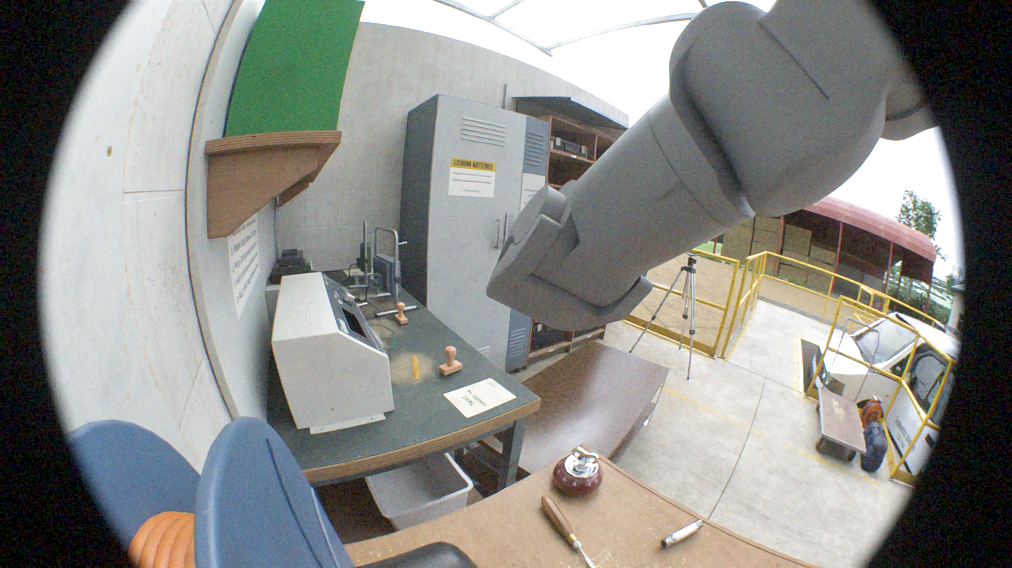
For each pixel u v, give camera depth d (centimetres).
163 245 16.2
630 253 13.4
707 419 172.0
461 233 173.5
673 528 29.5
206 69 16.9
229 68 22.3
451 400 69.6
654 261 13.5
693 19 6.0
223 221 29.2
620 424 118.8
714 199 8.7
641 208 11.3
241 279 49.3
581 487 38.5
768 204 6.8
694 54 6.8
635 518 33.3
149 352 11.5
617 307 18.2
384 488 98.9
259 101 30.7
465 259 179.6
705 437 153.7
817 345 271.4
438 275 171.6
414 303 131.0
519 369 240.3
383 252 197.7
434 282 171.1
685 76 8.2
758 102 5.2
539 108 241.2
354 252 185.2
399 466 55.6
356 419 57.1
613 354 185.0
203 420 19.9
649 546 27.3
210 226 27.8
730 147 7.5
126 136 5.1
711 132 9.4
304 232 161.1
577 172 247.5
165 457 5.8
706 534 26.0
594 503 37.7
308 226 161.8
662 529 29.9
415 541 29.1
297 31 29.3
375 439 52.9
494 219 184.4
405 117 179.3
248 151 28.9
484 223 180.9
